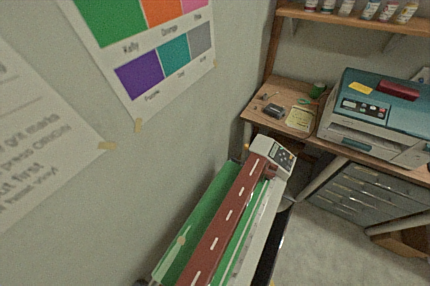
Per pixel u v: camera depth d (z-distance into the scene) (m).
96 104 0.347
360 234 1.462
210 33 0.580
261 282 0.877
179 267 0.592
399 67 0.985
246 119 1.054
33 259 0.358
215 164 1.226
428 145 0.681
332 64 1.136
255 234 0.657
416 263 1.333
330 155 1.440
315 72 1.224
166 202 0.788
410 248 1.220
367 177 1.014
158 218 0.781
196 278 0.481
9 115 0.246
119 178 0.479
